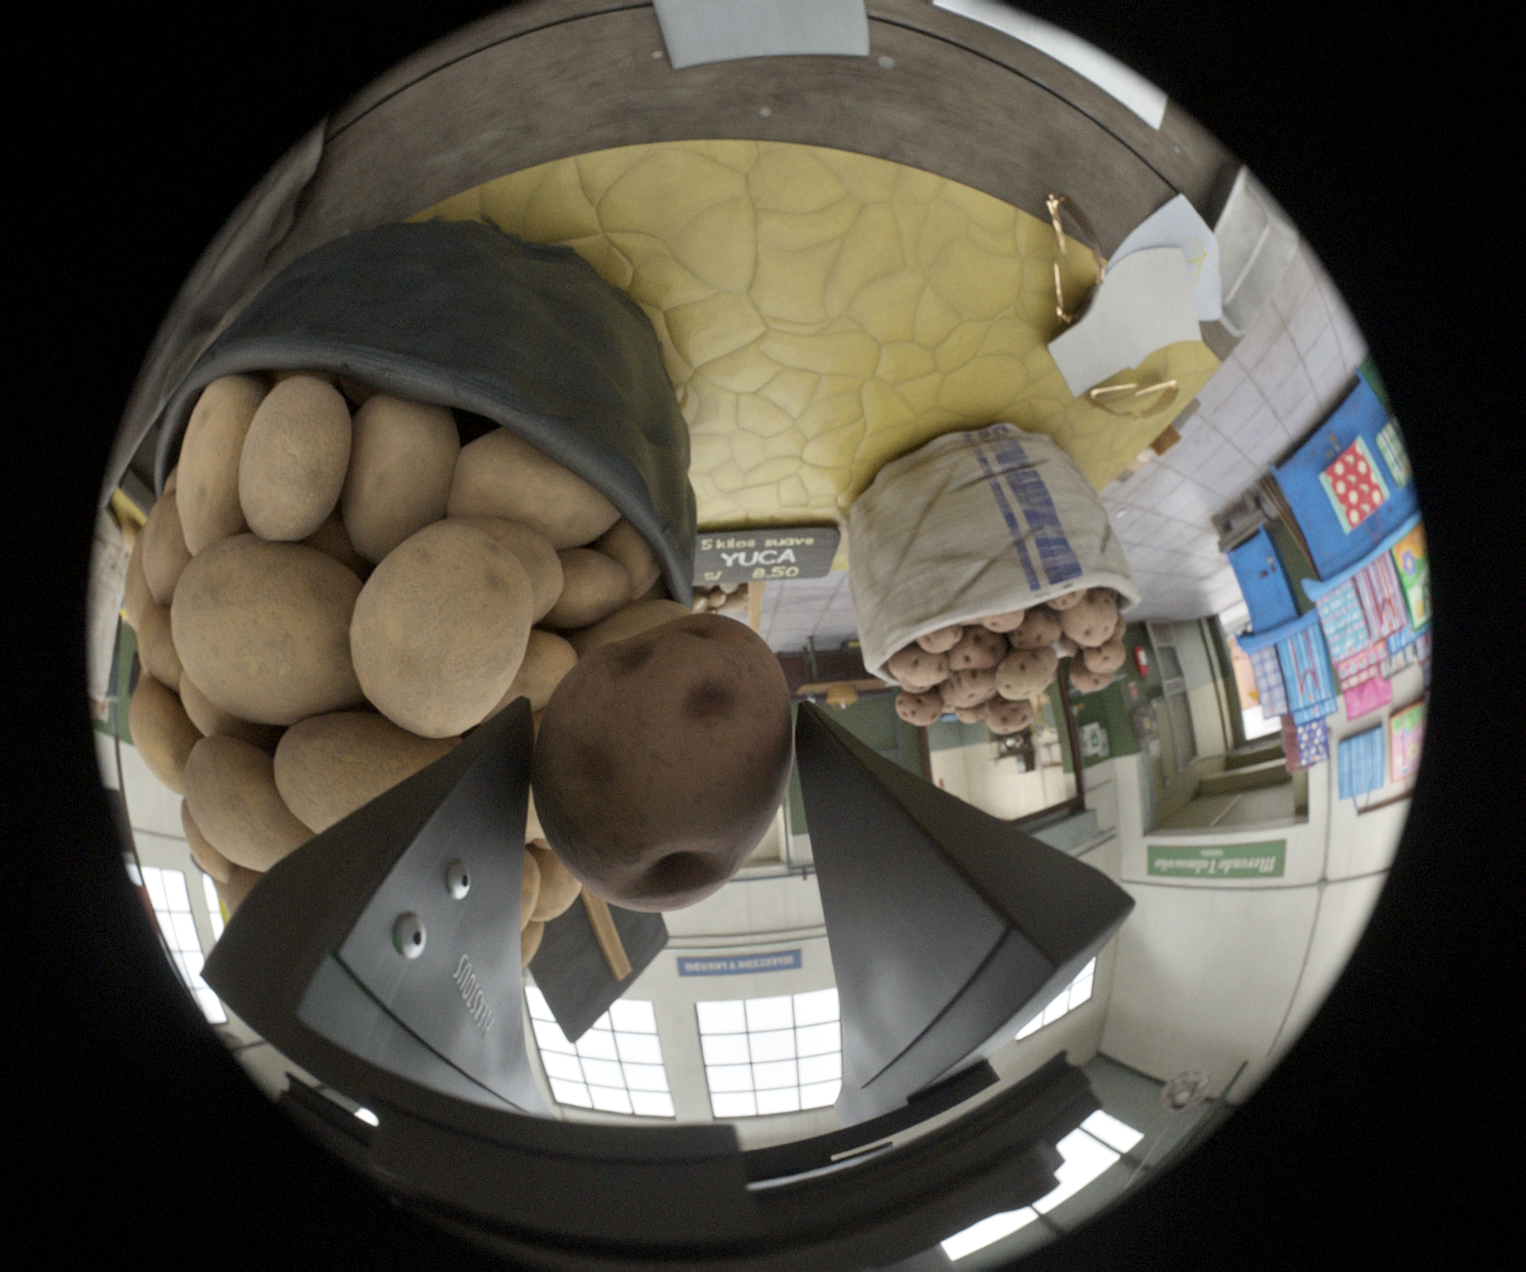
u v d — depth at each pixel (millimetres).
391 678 96
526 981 2600
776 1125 2110
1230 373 617
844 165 145
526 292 135
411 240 88
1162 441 484
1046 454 340
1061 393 330
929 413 388
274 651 70
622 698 68
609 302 189
